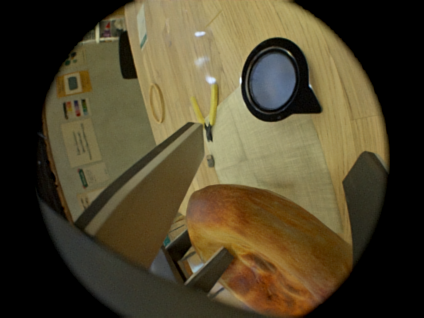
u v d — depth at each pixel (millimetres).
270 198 102
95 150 1666
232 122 283
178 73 396
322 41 135
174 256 218
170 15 348
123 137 1838
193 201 150
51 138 1426
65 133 1506
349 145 147
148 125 2004
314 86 159
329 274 71
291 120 193
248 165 281
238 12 202
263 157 248
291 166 211
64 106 1503
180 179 62
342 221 170
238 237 114
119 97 1831
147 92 668
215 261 167
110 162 1748
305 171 196
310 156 185
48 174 5895
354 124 137
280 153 220
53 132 1438
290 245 83
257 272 179
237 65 237
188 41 321
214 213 119
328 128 160
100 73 1716
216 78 285
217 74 280
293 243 82
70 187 1511
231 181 337
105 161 1720
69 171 1516
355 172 57
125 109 1864
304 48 153
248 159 276
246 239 105
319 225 83
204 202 130
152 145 2016
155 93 584
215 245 178
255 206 100
